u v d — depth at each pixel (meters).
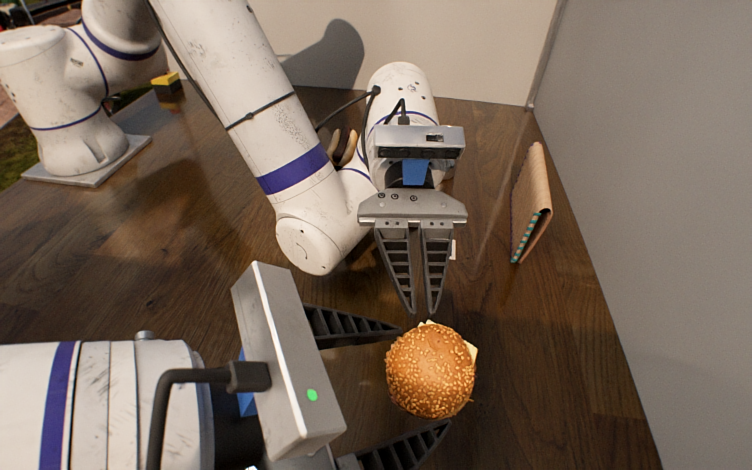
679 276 0.412
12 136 2.382
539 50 0.991
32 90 0.659
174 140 0.925
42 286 0.568
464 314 0.548
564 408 0.442
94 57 0.720
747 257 0.325
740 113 0.349
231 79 0.373
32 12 5.700
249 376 0.139
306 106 1.076
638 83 0.540
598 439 0.414
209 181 0.790
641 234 0.496
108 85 0.770
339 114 1.037
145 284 0.578
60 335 0.504
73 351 0.149
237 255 0.629
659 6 0.501
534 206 0.555
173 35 0.366
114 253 0.627
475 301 0.565
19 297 0.551
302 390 0.141
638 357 0.465
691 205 0.406
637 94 0.540
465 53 1.036
